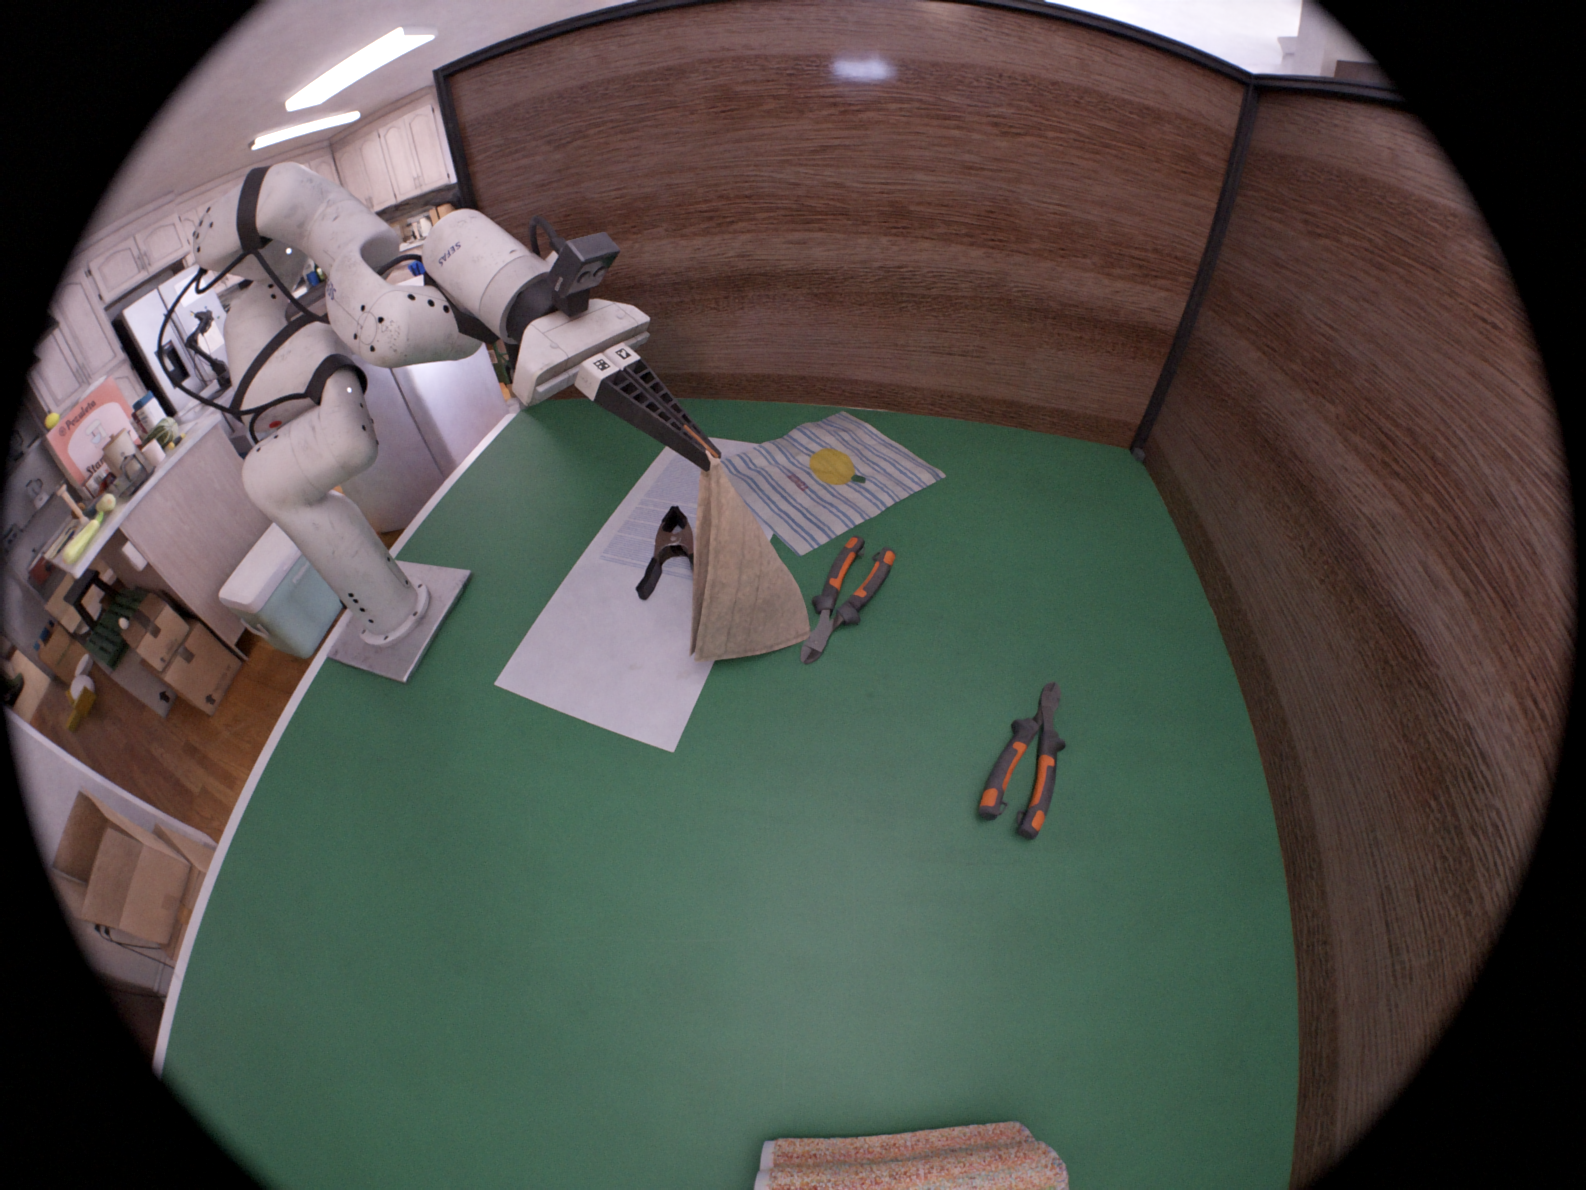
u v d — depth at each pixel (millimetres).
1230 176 426
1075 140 486
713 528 423
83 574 1107
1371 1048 148
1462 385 175
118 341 1416
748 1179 244
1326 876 295
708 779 484
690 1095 294
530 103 532
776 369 889
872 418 899
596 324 366
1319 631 382
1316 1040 213
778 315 806
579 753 501
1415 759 226
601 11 410
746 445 847
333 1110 218
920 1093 290
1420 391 227
